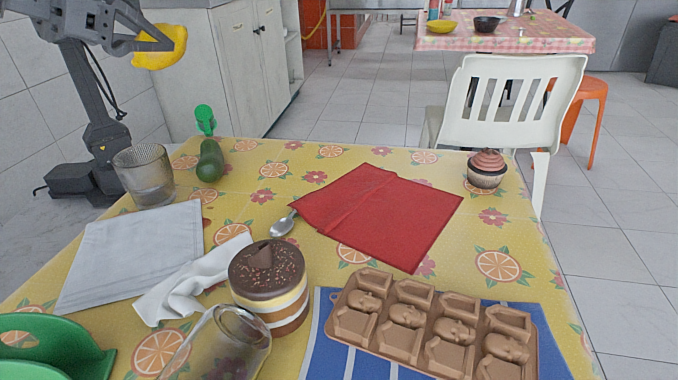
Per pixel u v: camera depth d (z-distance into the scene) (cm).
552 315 41.6
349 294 43.0
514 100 287.3
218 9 163.6
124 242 53.8
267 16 217.6
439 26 155.1
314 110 284.8
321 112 281.1
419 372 36.7
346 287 45.8
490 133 131.8
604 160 209.4
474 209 58.0
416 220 56.1
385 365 37.4
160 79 181.9
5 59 116.9
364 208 59.0
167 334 41.4
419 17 191.6
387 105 287.9
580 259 147.8
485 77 117.4
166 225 56.7
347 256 50.4
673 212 169.7
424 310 42.2
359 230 54.6
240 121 194.0
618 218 167.6
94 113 86.5
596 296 132.7
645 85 304.0
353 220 56.6
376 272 45.6
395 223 55.7
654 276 139.4
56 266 50.8
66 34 31.4
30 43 124.1
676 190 183.6
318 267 49.0
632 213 170.2
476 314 39.8
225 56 173.2
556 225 165.1
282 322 39.1
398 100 295.8
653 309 127.4
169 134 200.5
